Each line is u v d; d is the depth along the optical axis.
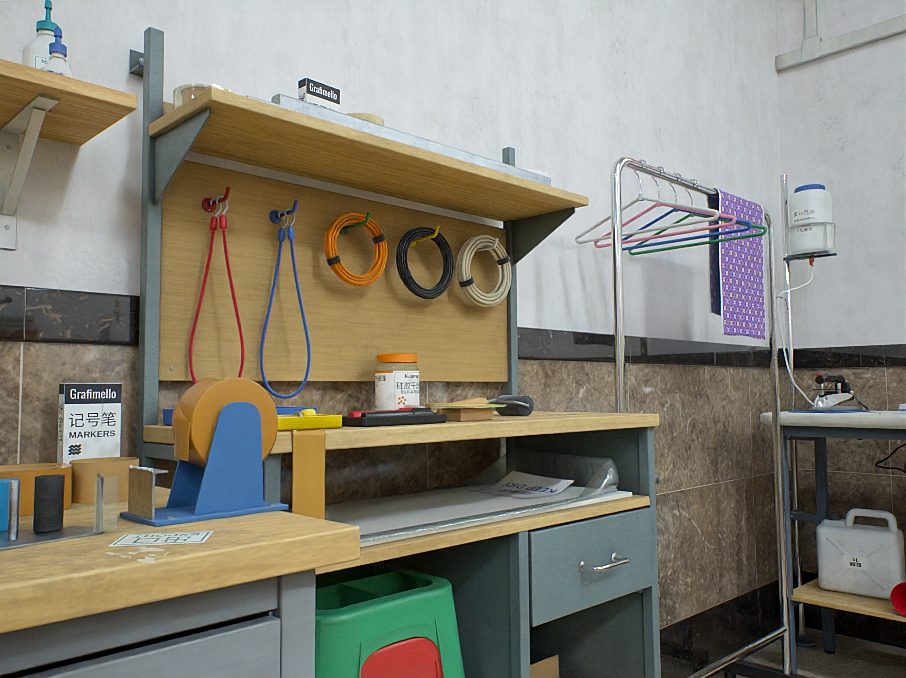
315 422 1.003
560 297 2.051
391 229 1.579
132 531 0.719
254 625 0.673
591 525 1.376
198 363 1.267
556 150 2.073
